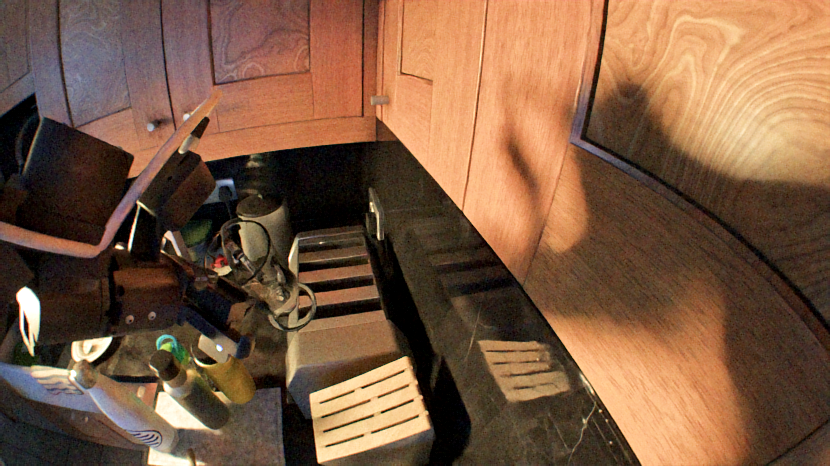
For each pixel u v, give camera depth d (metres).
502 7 0.163
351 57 0.560
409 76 0.402
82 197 0.080
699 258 0.079
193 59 0.454
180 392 0.366
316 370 0.405
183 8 0.377
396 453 0.349
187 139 0.153
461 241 0.303
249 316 0.721
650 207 0.100
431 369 0.472
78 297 0.087
